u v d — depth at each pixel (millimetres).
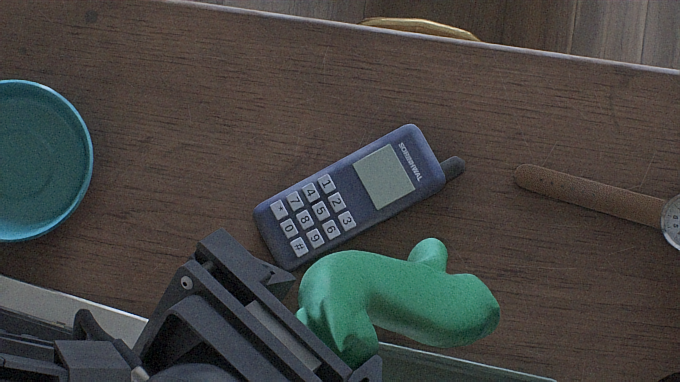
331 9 1880
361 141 1033
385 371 1013
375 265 758
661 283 1023
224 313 667
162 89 1037
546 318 1020
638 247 1025
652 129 1034
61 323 992
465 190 1030
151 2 1044
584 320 1020
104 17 1043
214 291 668
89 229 1027
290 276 732
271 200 1010
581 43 1874
